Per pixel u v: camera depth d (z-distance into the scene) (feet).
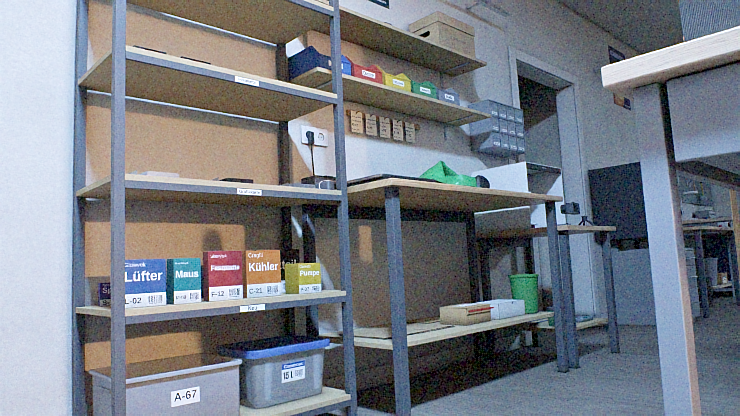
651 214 2.658
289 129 8.043
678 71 2.521
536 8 13.963
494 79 12.143
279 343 6.542
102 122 6.199
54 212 5.750
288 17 7.105
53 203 5.752
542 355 10.534
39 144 5.720
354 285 8.582
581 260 14.556
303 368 6.392
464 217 10.293
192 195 6.130
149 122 6.584
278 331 7.520
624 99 17.515
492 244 10.838
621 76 2.661
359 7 9.376
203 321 6.779
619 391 7.441
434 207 9.170
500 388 8.024
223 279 5.721
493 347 10.420
